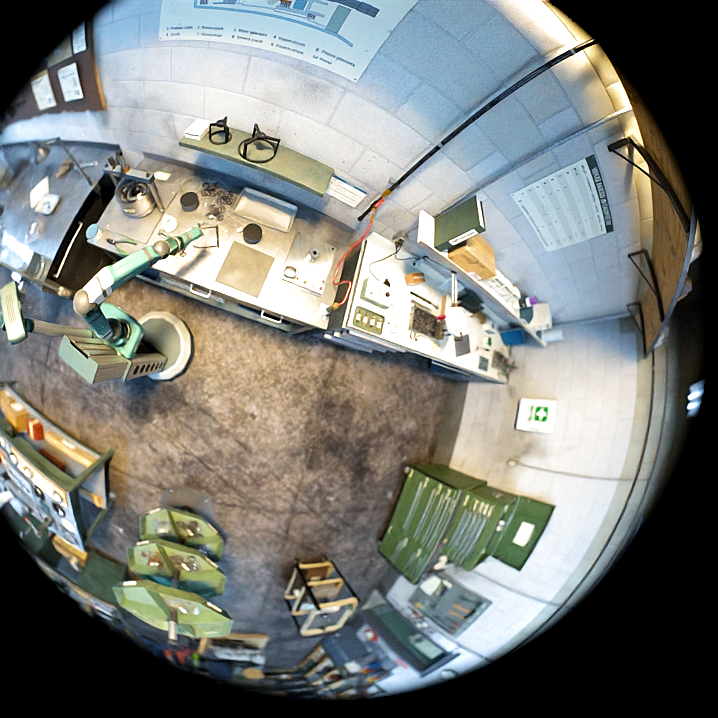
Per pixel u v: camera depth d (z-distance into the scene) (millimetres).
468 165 718
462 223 859
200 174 1106
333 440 2123
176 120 720
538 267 1085
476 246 985
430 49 320
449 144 663
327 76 519
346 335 1479
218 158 1007
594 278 839
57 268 756
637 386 584
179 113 681
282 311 1209
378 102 588
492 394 2240
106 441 1229
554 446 1257
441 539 1401
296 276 1216
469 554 1083
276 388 1991
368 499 2162
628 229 382
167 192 1004
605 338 1073
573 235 704
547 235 822
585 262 794
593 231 586
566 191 535
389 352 2536
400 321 1495
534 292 1346
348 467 2136
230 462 1702
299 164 903
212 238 1105
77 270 986
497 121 468
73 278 961
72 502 447
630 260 491
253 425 1852
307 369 2133
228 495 1618
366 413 2312
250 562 1479
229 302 1749
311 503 1909
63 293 803
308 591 1127
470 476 1942
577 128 264
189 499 1437
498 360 1902
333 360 2252
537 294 1350
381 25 280
